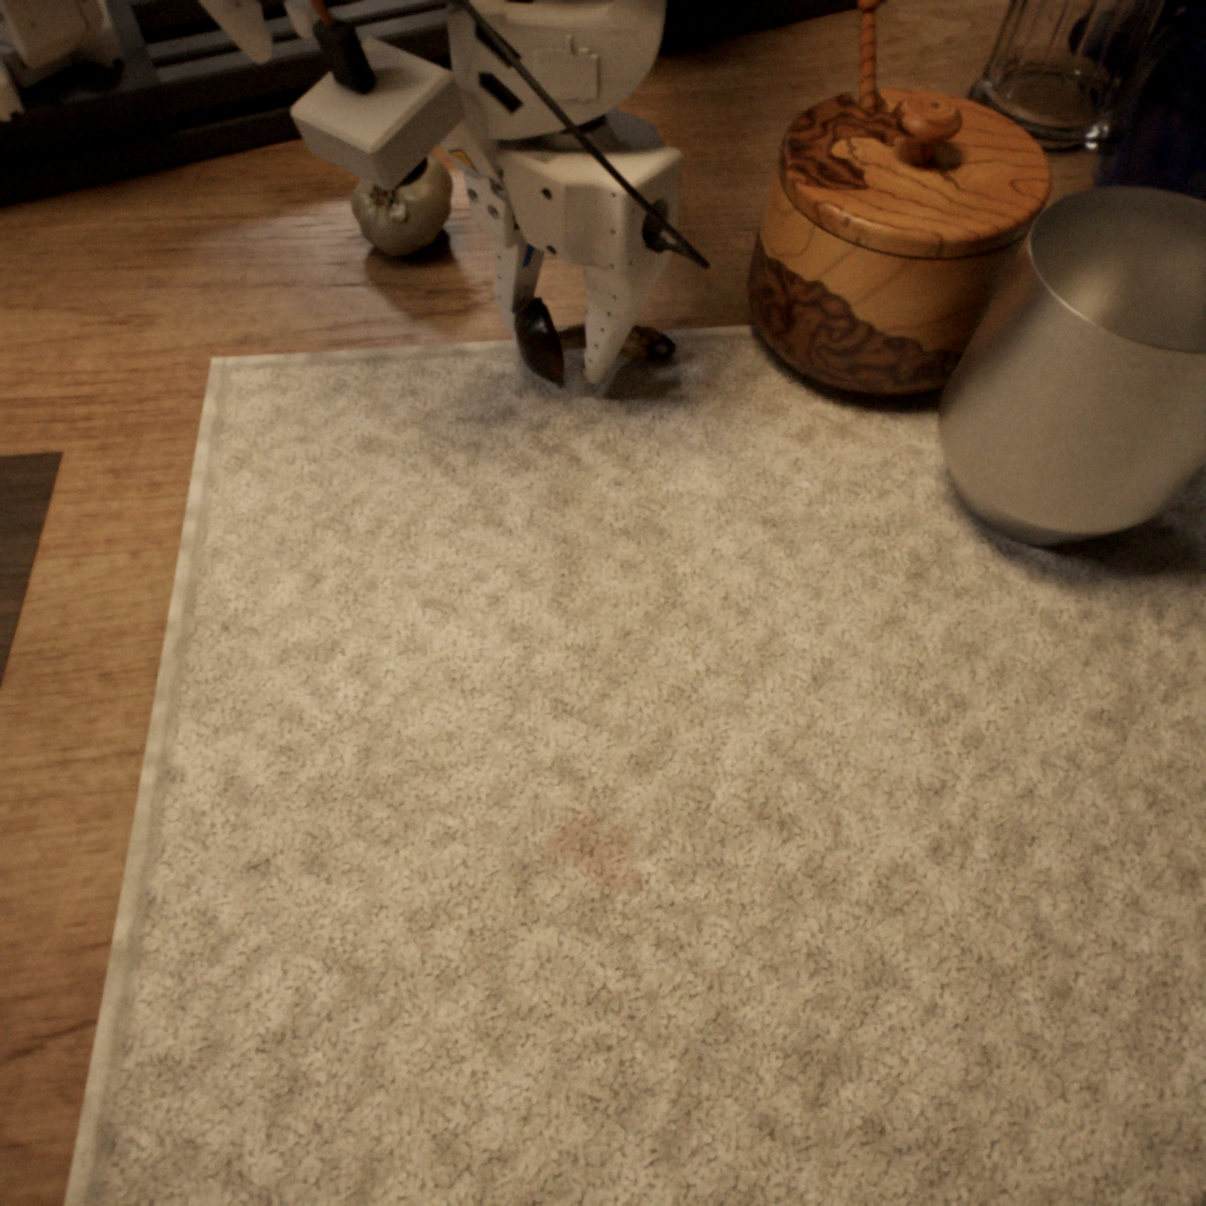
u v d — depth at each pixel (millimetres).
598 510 367
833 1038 266
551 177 307
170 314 429
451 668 329
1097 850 296
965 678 329
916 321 357
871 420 394
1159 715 322
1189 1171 250
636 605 343
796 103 528
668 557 355
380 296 438
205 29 528
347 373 405
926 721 320
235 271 446
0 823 301
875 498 372
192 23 517
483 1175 248
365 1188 246
